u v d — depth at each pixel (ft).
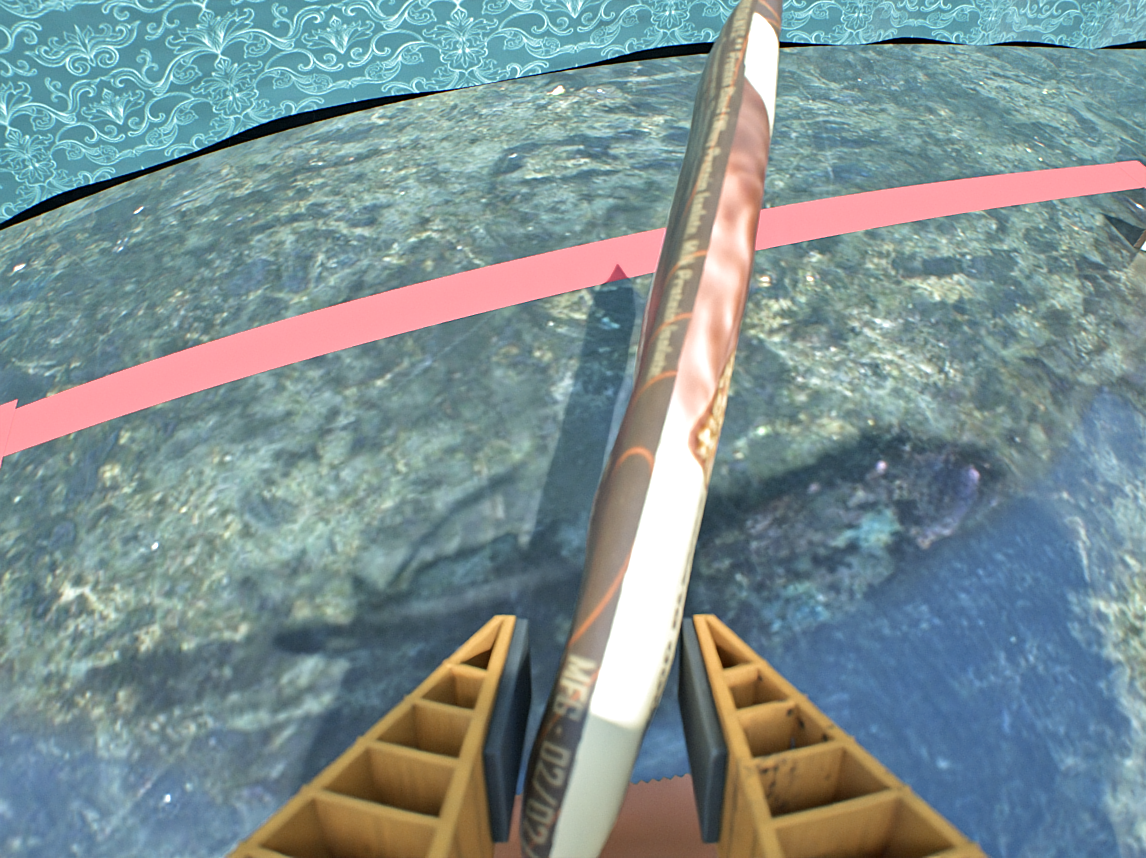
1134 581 0.762
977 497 0.848
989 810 0.612
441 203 1.236
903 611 0.758
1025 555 0.794
